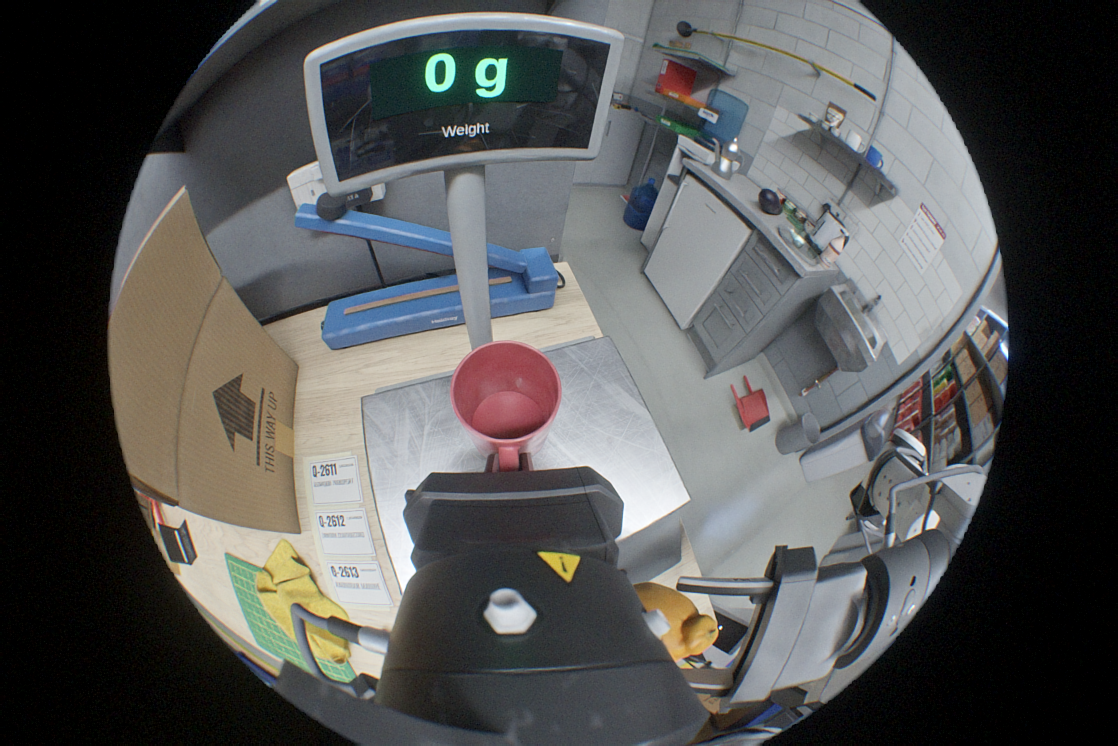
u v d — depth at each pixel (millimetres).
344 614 157
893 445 143
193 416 85
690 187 1261
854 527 871
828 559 729
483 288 236
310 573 174
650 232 1989
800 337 1270
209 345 133
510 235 490
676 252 1518
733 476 1167
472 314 257
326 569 194
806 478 1137
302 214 213
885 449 151
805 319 1217
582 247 2001
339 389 358
